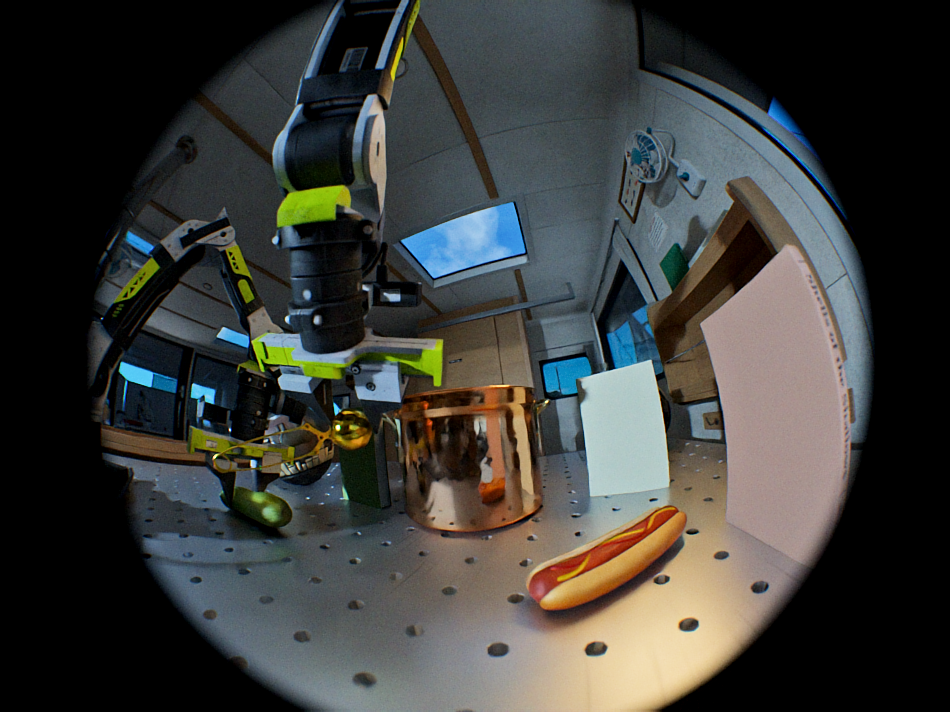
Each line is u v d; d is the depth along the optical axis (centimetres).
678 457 31.1
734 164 16.6
